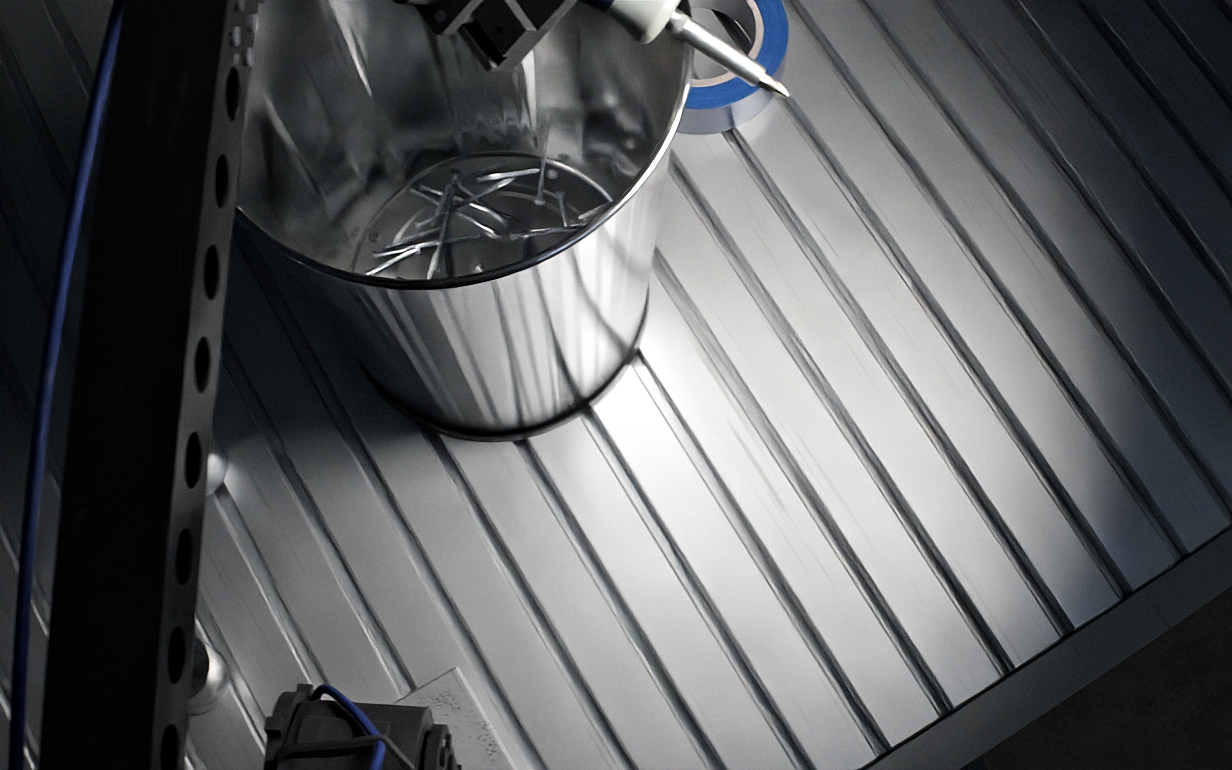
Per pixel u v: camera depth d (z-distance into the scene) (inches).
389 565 39.62
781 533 39.60
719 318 41.44
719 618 39.18
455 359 33.64
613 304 34.85
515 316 31.53
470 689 38.24
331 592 39.44
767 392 40.77
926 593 39.01
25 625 19.23
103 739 16.75
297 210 37.27
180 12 18.45
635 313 38.19
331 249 40.05
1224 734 67.49
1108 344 41.41
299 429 40.81
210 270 19.02
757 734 38.04
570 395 38.83
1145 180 42.89
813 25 44.23
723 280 41.77
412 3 25.32
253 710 39.01
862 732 38.01
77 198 20.13
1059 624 39.12
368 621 39.66
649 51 33.98
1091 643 38.58
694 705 38.31
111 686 16.87
